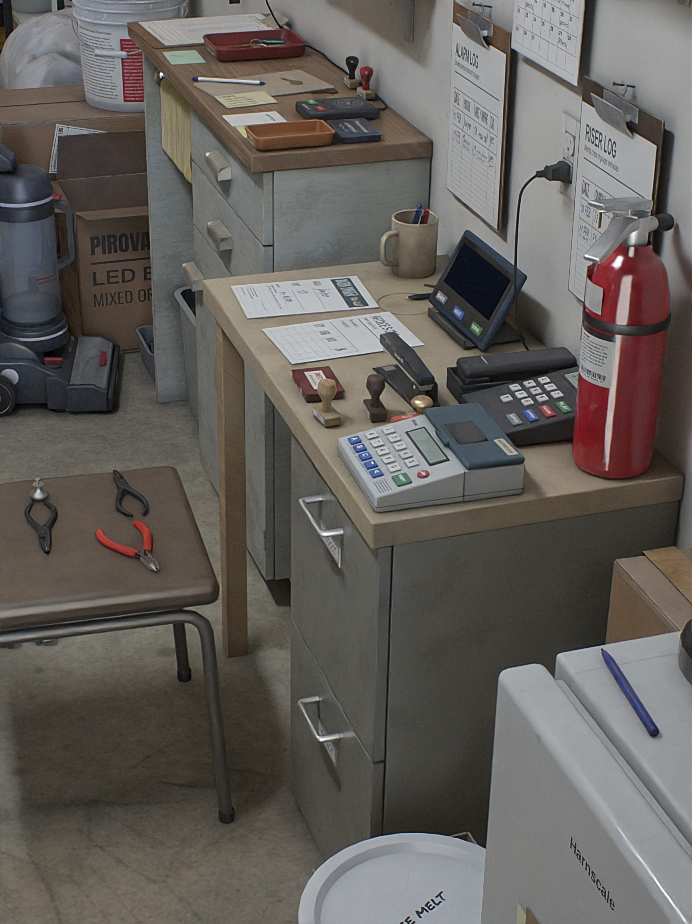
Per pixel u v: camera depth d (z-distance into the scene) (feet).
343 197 9.532
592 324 6.922
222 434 9.501
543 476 7.203
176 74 10.715
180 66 10.881
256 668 10.111
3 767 9.232
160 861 8.575
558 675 5.436
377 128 9.716
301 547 8.081
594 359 6.978
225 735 9.520
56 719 9.627
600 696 5.223
